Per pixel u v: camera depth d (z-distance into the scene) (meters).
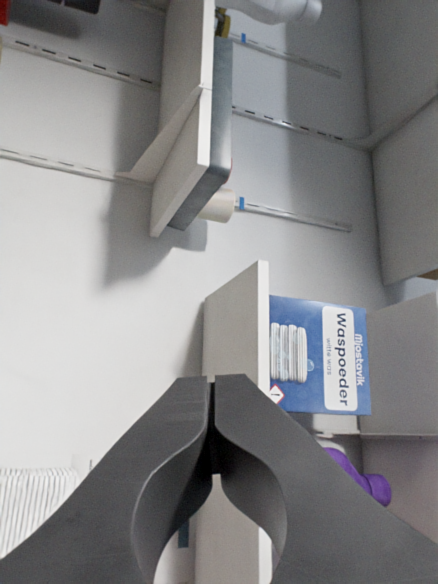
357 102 1.289
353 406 0.797
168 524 0.106
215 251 0.988
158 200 0.884
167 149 0.845
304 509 0.085
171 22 1.009
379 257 1.161
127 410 0.830
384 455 0.912
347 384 0.803
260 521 0.107
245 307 0.743
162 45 1.087
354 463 0.973
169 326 0.903
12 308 0.805
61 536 0.084
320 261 1.087
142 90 1.031
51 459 0.763
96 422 0.805
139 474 0.096
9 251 0.829
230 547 0.677
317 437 0.957
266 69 1.192
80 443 0.786
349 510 0.084
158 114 1.005
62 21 1.002
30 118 0.913
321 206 1.135
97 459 0.788
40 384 0.788
